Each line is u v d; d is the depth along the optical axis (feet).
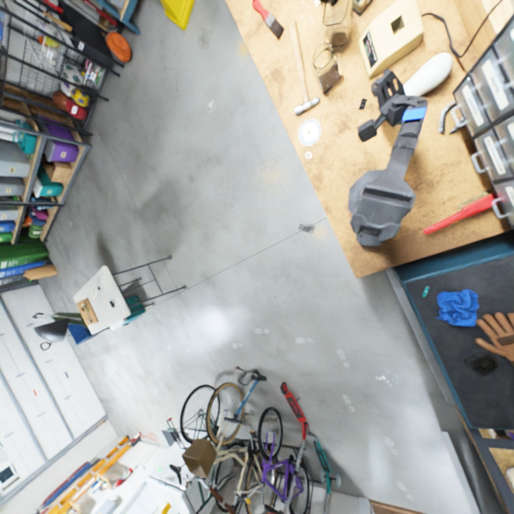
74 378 18.973
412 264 2.857
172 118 7.171
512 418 2.286
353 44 2.208
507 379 2.220
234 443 9.755
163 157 7.837
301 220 5.910
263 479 6.611
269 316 7.348
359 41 2.103
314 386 7.186
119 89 8.032
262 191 6.257
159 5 6.319
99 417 19.342
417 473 6.183
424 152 2.157
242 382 8.982
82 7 6.784
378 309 5.525
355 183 2.501
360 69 2.233
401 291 2.681
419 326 2.685
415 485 6.314
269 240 6.570
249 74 5.572
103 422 19.166
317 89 2.467
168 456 10.900
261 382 8.410
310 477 8.360
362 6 2.034
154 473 10.213
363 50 2.100
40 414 16.632
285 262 6.497
